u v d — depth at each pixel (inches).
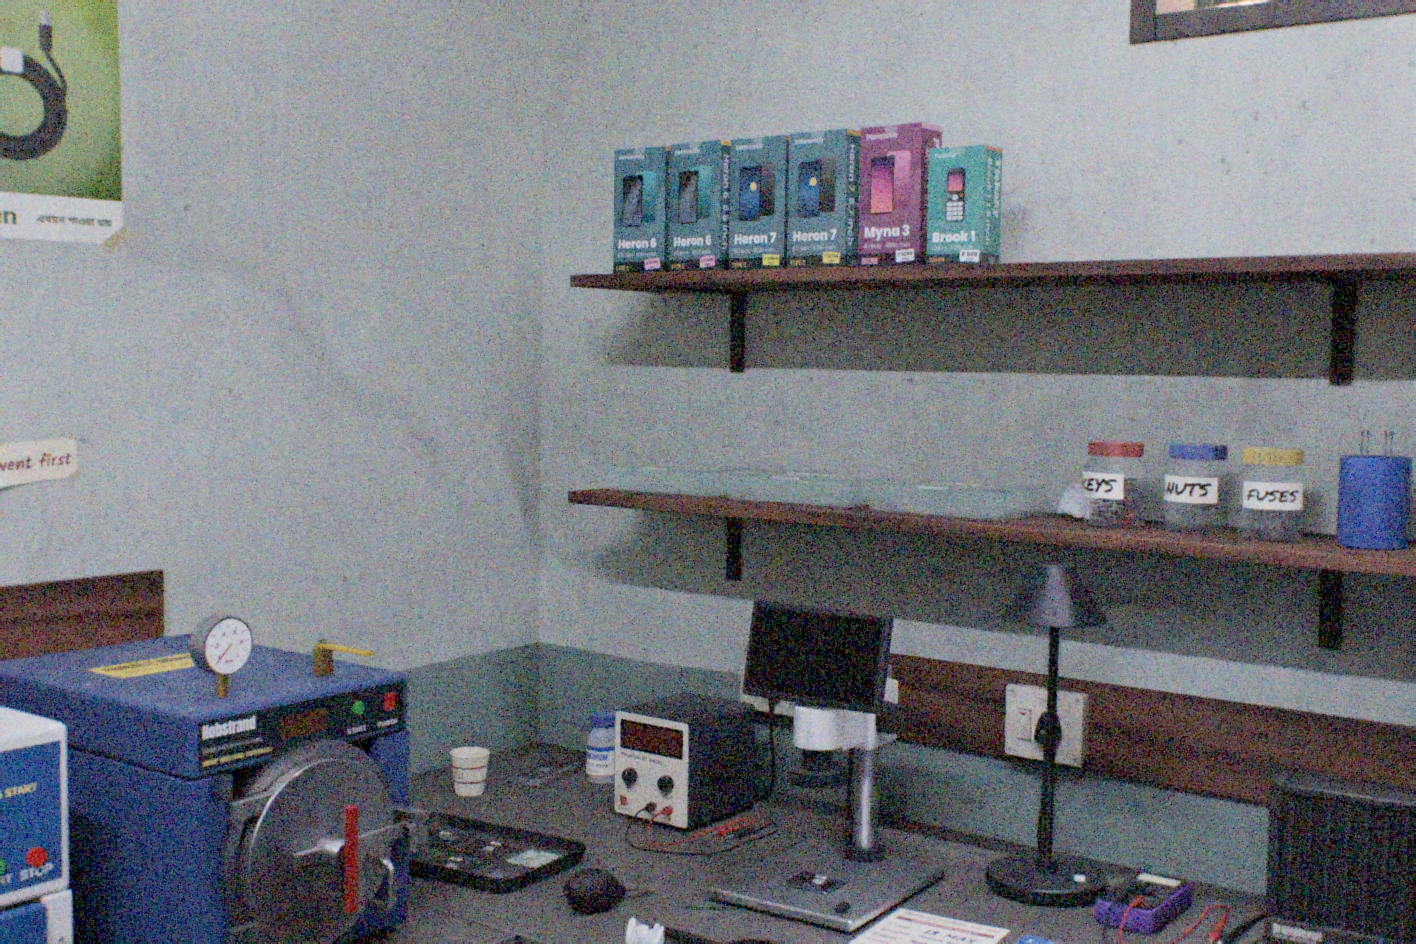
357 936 68.31
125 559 80.38
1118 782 81.68
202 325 83.30
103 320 78.65
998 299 84.45
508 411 102.25
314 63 88.23
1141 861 81.14
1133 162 79.62
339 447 91.17
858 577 90.54
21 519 75.74
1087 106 80.94
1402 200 72.11
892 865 78.83
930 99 86.31
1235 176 76.60
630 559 100.70
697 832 86.21
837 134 80.91
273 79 86.07
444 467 97.95
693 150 86.60
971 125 84.91
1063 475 82.70
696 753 85.84
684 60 96.23
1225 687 78.09
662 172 88.37
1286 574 76.04
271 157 86.24
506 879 75.41
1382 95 72.41
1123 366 80.45
